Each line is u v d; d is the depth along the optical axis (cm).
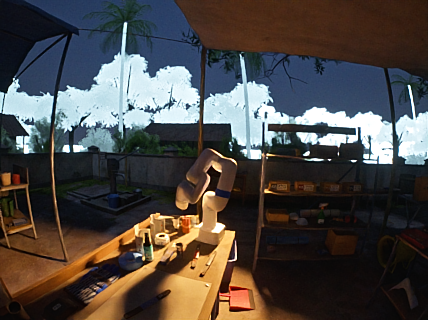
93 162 566.2
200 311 40.4
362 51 82.8
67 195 343.7
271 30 97.0
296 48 113.6
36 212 215.0
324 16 63.6
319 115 3074.7
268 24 91.9
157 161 491.6
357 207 307.9
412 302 34.1
